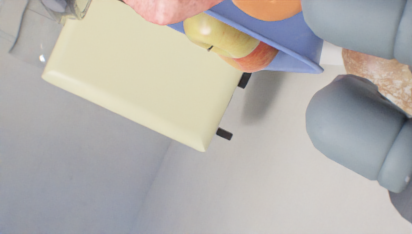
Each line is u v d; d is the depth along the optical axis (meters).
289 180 0.688
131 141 1.560
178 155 1.404
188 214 1.071
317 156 0.642
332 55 0.578
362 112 0.082
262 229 0.703
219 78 0.774
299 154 0.693
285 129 0.775
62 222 1.552
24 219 1.525
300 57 0.383
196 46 0.772
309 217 0.597
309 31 0.394
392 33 0.072
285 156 0.733
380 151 0.080
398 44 0.072
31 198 1.520
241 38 0.398
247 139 0.920
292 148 0.722
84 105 1.512
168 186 1.359
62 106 1.499
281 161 0.739
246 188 0.823
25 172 1.505
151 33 0.772
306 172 0.652
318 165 0.629
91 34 0.773
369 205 0.498
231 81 0.778
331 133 0.084
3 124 1.470
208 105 0.776
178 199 1.202
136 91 0.776
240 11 0.379
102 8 0.770
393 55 0.076
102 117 1.529
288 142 0.744
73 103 1.504
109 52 0.774
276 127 0.813
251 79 1.055
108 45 0.773
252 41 0.407
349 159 0.084
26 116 1.481
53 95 1.488
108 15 0.771
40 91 1.479
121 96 0.777
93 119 1.524
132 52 0.773
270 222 0.688
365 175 0.085
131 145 1.562
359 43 0.076
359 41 0.076
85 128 1.523
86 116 1.519
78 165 1.536
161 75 0.775
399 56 0.074
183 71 0.774
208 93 0.775
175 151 1.464
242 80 0.805
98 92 0.778
